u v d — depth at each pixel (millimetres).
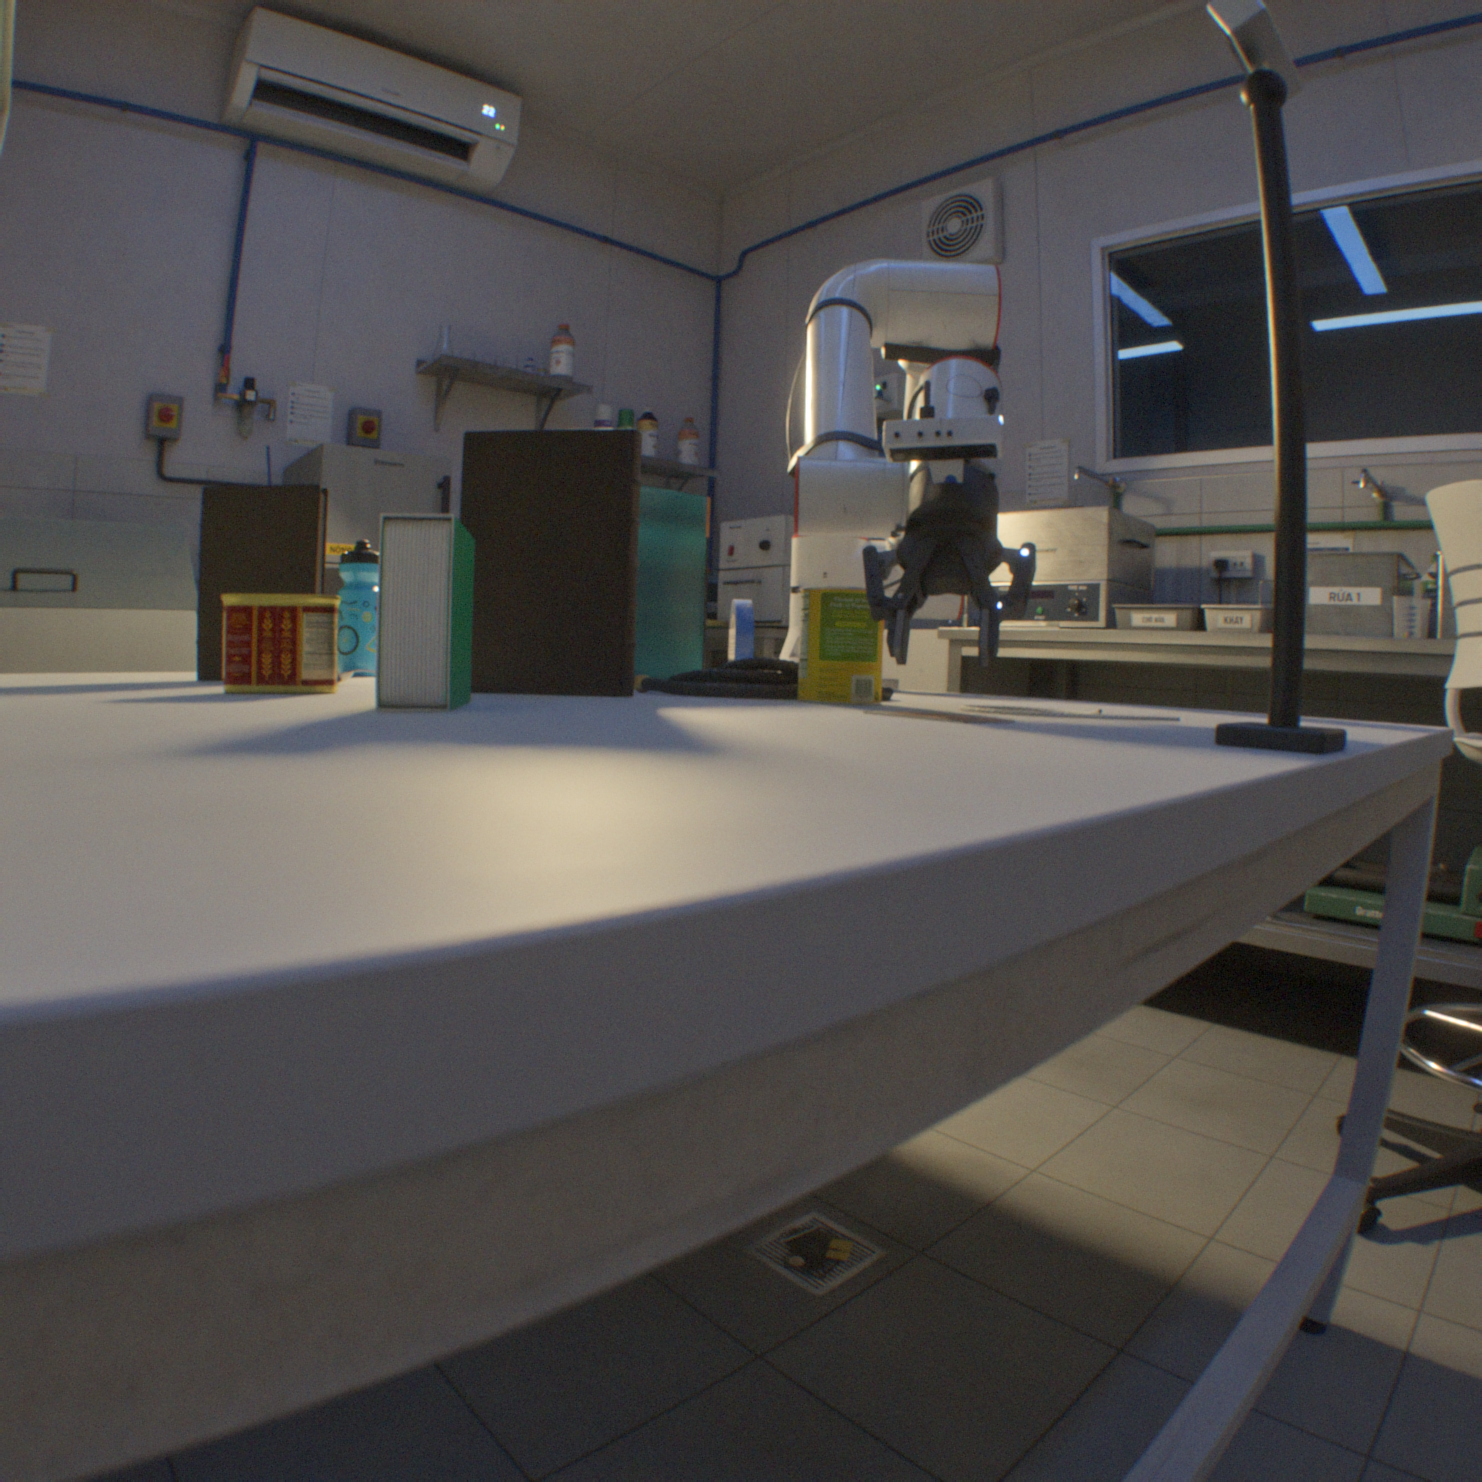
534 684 808
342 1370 104
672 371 3654
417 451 2954
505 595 801
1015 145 2592
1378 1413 731
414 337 2891
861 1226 1180
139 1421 86
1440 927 1477
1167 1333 915
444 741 349
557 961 113
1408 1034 1744
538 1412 806
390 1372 109
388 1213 109
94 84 2046
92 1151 76
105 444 2268
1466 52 1632
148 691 720
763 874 145
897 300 1040
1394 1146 1284
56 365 2138
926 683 2417
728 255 3722
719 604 3004
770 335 3556
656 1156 140
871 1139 178
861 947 153
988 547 678
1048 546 2149
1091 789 261
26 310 2054
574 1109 116
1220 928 317
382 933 105
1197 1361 860
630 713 567
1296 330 425
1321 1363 824
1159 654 1846
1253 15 380
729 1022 134
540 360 3235
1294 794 341
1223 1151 1334
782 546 2782
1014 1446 764
